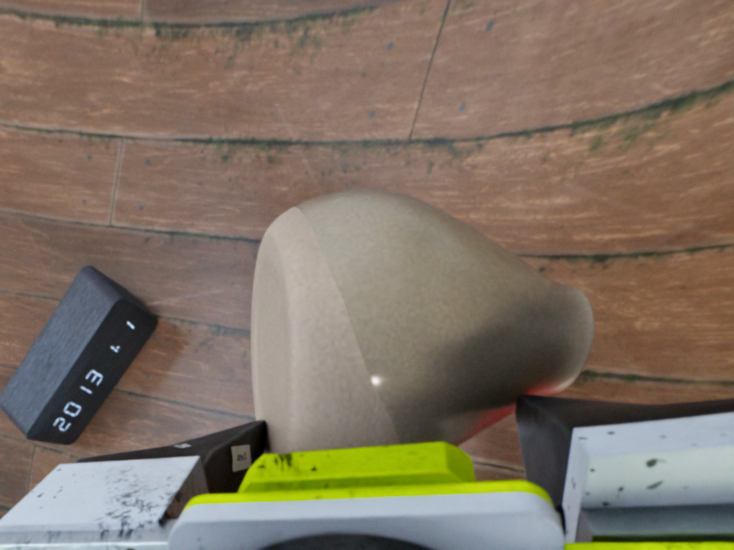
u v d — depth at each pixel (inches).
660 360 15.66
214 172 19.78
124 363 21.06
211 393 20.27
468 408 5.91
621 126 15.90
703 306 15.40
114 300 18.37
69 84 21.58
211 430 20.35
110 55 20.92
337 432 5.66
